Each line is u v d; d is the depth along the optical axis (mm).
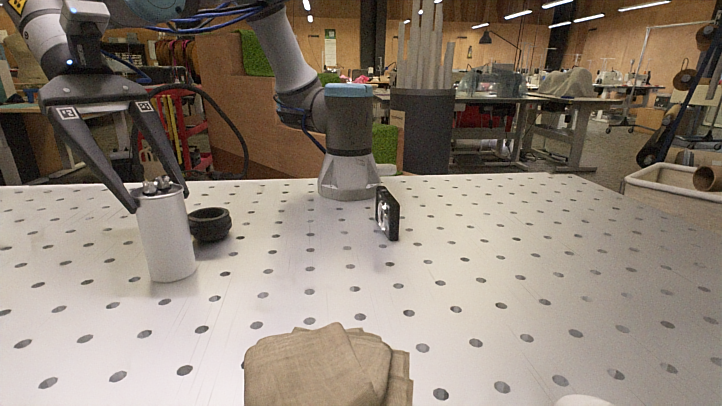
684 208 1280
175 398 277
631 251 517
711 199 1209
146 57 9469
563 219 624
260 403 249
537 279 443
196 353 321
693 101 5752
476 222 606
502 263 479
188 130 3036
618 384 296
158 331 346
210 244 516
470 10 11770
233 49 2662
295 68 687
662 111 6283
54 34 405
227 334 344
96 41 406
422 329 355
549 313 382
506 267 469
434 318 371
